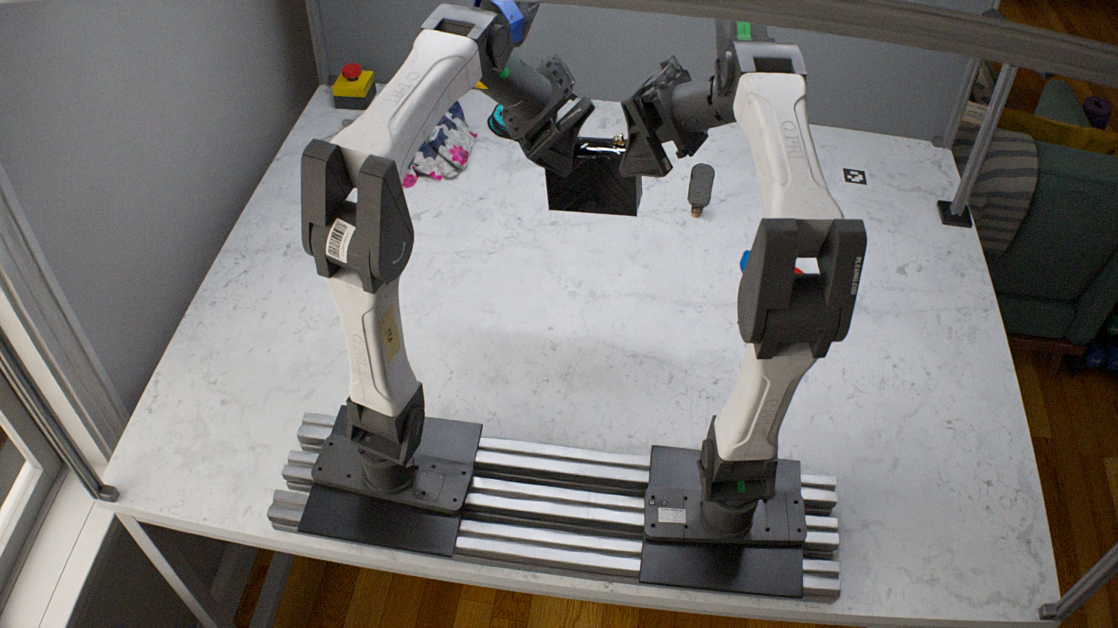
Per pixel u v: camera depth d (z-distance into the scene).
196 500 1.088
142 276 1.404
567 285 1.368
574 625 1.889
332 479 1.055
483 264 1.398
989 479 1.122
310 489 1.095
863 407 1.210
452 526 1.026
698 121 0.937
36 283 1.092
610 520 1.041
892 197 1.537
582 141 1.077
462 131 1.590
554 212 1.487
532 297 1.350
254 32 1.690
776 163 0.737
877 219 1.493
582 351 1.277
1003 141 1.823
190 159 1.517
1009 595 0.999
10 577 1.189
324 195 0.766
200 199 1.578
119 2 1.200
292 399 1.208
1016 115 1.908
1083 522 2.040
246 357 1.258
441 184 1.536
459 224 1.463
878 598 1.006
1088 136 1.912
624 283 1.373
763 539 1.005
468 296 1.349
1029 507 1.088
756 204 1.512
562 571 1.021
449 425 1.127
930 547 1.053
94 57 1.166
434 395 1.218
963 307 1.348
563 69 1.005
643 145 0.981
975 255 1.436
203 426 1.171
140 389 1.435
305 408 1.197
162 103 1.387
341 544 1.054
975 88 3.472
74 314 1.184
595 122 1.672
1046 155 1.821
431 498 1.040
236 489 1.103
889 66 1.560
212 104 1.567
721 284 1.375
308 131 1.649
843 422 1.192
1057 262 2.019
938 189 1.559
